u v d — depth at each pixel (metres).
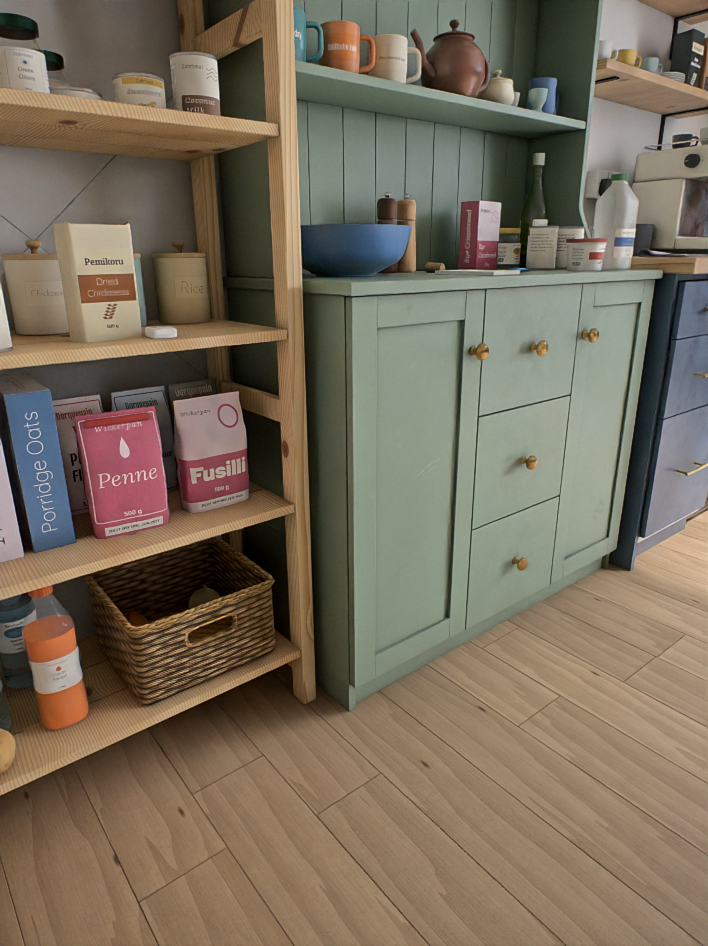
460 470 1.319
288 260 1.047
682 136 2.023
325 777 1.157
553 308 1.379
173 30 1.174
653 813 1.075
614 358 1.609
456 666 1.466
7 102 0.756
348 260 1.190
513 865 0.986
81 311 0.924
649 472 1.811
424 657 1.462
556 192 1.770
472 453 1.330
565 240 1.666
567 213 1.757
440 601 1.406
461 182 1.678
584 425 1.600
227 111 1.205
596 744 1.229
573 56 1.649
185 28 1.142
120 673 1.208
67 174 1.126
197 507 1.153
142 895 0.945
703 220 2.097
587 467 1.663
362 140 1.452
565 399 1.500
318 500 1.240
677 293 1.645
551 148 1.753
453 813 1.080
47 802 1.108
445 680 1.418
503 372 1.326
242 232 1.255
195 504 1.150
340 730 1.272
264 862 0.995
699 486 2.019
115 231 0.929
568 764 1.181
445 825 1.057
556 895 0.939
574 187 1.725
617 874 0.970
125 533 1.067
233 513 1.152
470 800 1.105
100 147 1.066
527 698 1.358
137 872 0.980
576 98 1.667
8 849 1.020
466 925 0.898
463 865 0.987
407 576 1.311
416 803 1.100
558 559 1.675
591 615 1.667
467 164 1.675
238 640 1.225
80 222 1.159
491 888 0.951
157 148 1.087
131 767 1.183
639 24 2.038
